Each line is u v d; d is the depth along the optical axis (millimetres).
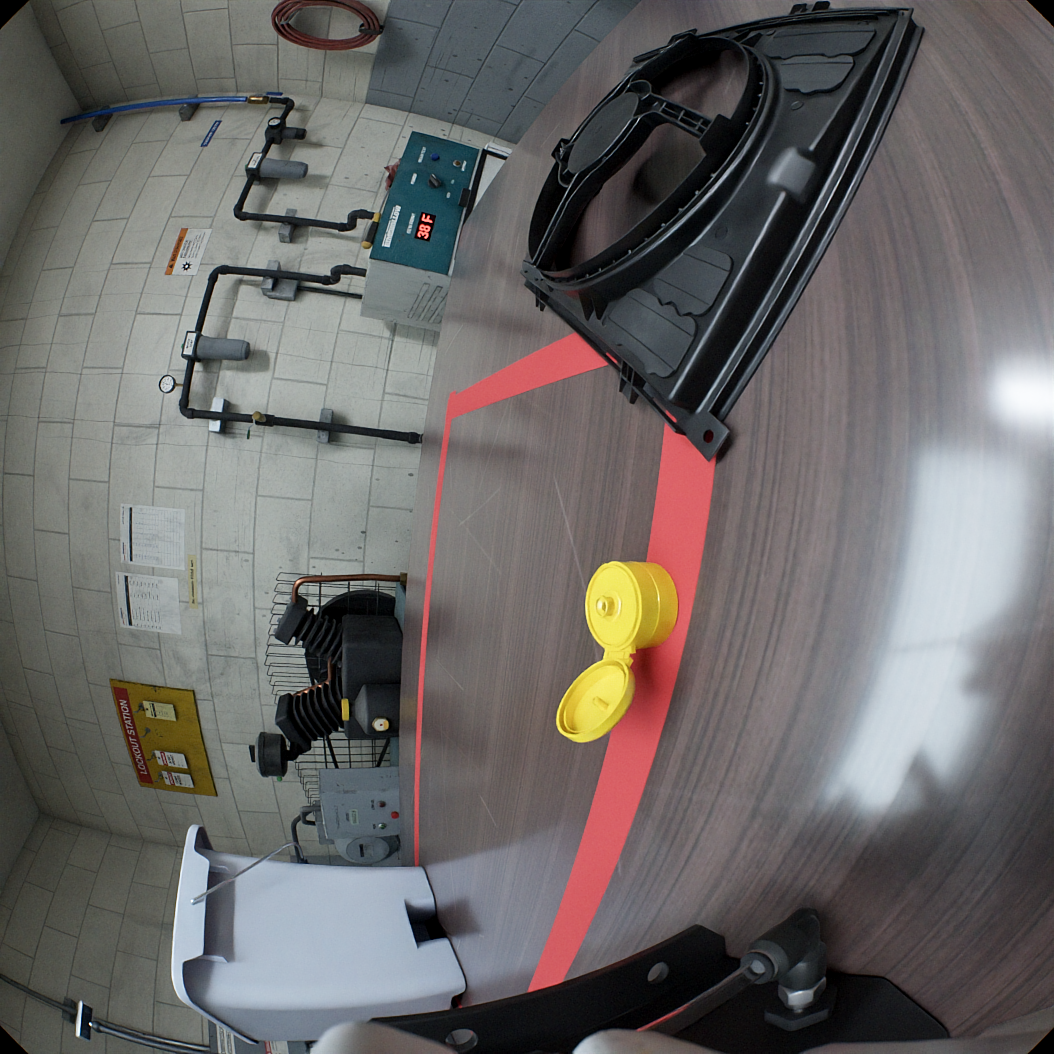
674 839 112
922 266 55
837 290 78
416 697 489
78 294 747
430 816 414
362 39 659
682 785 115
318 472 1307
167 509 1079
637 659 144
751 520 106
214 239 972
